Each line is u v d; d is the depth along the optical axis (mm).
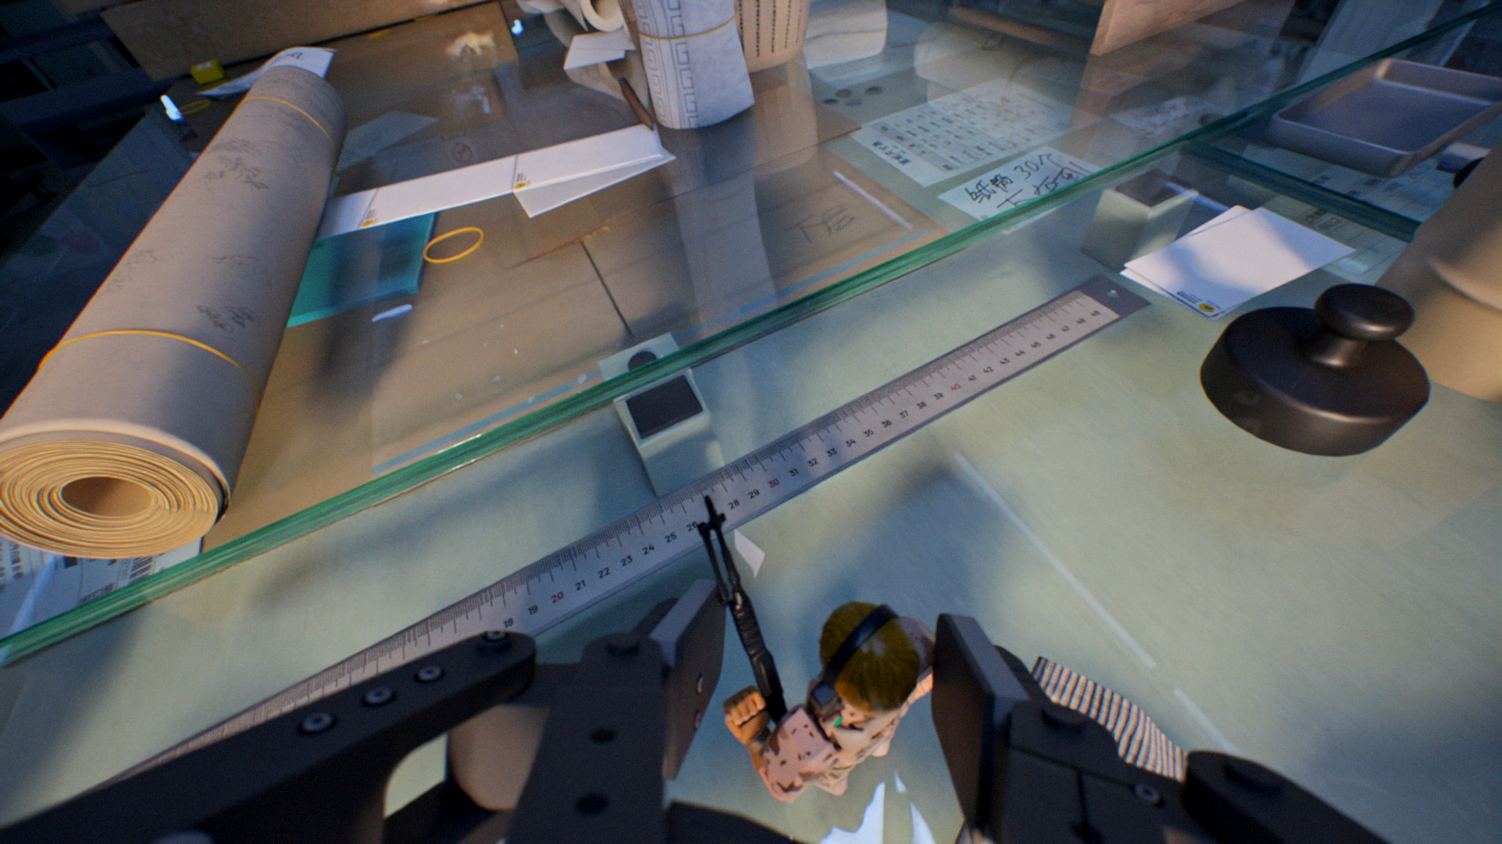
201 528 251
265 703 200
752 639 117
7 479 210
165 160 634
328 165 475
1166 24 486
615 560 219
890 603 255
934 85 631
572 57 682
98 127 3663
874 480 299
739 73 477
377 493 267
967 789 85
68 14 3316
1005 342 268
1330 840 54
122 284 270
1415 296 224
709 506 108
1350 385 200
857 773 214
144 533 242
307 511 261
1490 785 188
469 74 697
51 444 204
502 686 74
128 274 276
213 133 679
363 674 202
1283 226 296
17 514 217
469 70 709
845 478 303
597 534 228
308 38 930
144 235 308
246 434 277
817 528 285
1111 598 244
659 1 426
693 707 98
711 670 113
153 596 249
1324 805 59
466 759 74
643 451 279
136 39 864
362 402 396
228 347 277
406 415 376
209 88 835
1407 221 291
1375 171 312
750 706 120
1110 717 157
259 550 258
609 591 211
